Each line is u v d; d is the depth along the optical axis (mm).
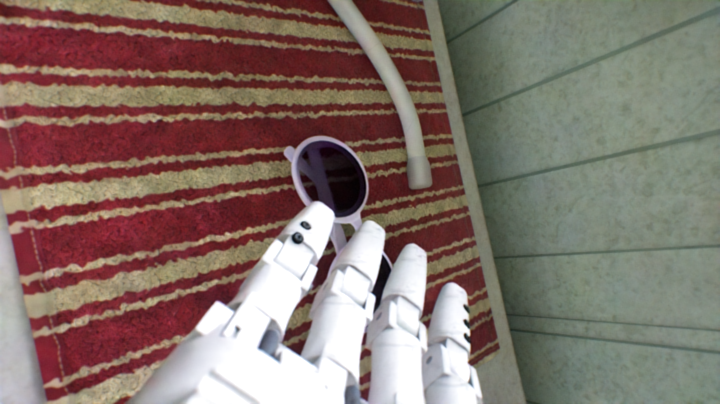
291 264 108
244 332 75
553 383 498
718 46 334
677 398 400
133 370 215
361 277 125
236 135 266
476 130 519
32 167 201
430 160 375
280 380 59
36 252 198
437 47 409
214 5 268
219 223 252
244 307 82
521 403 416
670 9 352
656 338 404
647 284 401
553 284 475
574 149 432
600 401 458
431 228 365
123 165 224
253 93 277
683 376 393
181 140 245
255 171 270
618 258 417
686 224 369
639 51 374
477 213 414
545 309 488
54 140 207
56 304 200
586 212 433
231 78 269
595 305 443
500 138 495
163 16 248
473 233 399
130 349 215
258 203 269
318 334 95
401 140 356
